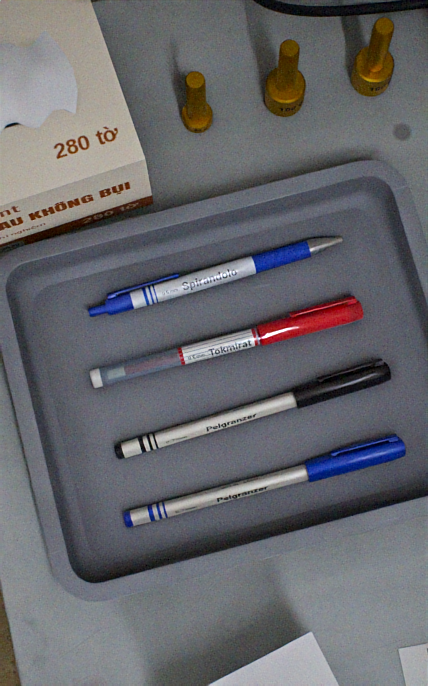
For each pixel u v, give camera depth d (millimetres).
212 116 675
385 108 679
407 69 684
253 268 648
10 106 600
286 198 646
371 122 677
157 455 637
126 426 640
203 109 656
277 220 661
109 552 627
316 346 648
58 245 639
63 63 608
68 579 604
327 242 651
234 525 629
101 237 640
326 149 675
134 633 623
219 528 629
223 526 629
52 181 601
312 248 649
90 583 604
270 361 647
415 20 690
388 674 617
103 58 614
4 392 649
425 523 632
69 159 603
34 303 655
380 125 677
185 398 643
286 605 625
